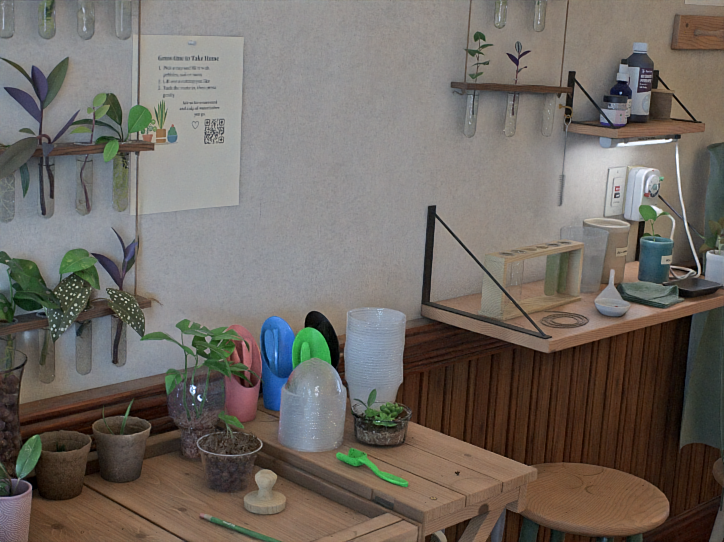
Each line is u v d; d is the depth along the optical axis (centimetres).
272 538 167.6
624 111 266.6
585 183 282.3
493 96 252.9
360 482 180.4
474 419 267.3
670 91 284.6
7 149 170.8
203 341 195.7
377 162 232.4
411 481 181.9
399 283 243.4
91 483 184.3
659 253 277.6
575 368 291.9
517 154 262.3
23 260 181.4
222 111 203.7
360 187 230.4
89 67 184.6
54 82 177.8
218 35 200.4
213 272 209.2
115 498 179.5
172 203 200.2
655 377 320.3
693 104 309.0
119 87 189.0
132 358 200.6
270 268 218.2
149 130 194.3
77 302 184.9
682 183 312.6
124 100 190.0
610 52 279.3
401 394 248.3
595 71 276.6
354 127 226.3
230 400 201.7
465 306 249.3
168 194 199.3
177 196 200.7
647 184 290.9
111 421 189.4
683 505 343.3
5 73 175.2
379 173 233.4
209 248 207.5
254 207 212.9
